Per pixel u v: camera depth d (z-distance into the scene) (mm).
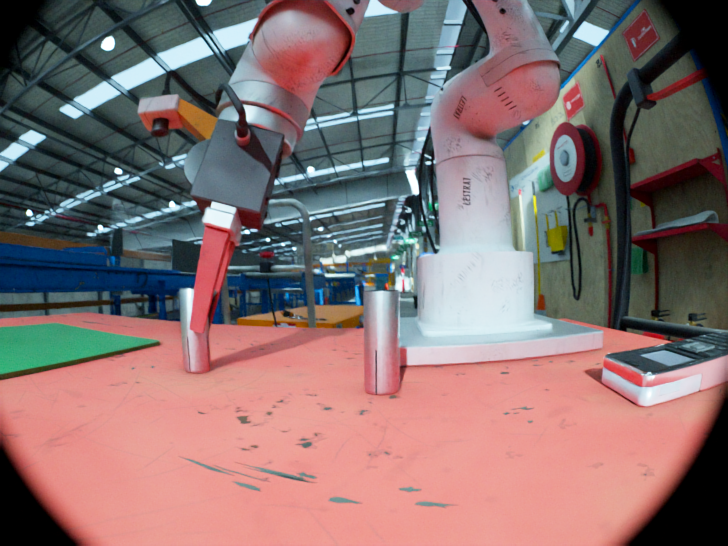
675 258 1243
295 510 86
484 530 70
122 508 68
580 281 2080
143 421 138
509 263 306
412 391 208
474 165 335
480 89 303
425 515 82
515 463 105
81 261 1633
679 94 1028
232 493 92
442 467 111
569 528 60
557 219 2593
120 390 175
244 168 238
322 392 210
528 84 264
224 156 236
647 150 1406
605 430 111
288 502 90
